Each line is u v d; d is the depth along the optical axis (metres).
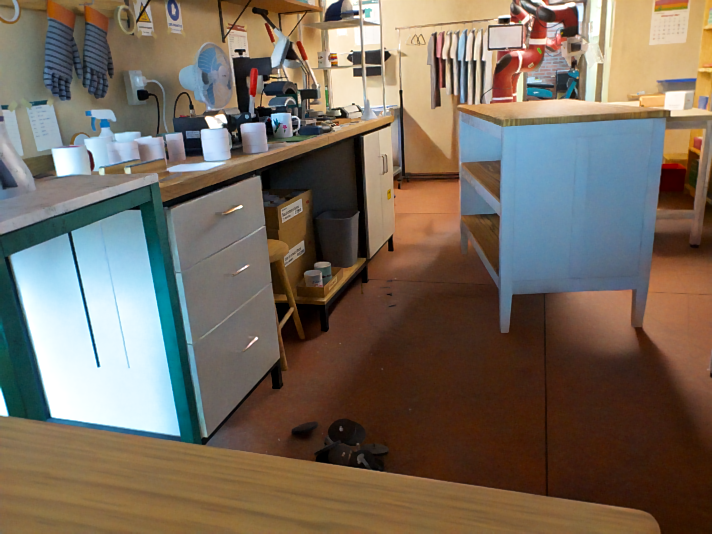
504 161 2.241
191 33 2.558
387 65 6.017
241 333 1.797
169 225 1.442
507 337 2.435
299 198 2.775
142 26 2.240
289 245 2.703
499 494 0.175
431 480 0.184
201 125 1.977
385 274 3.318
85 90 1.975
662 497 1.486
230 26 2.870
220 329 1.675
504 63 3.774
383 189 3.391
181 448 0.207
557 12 3.292
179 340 1.117
